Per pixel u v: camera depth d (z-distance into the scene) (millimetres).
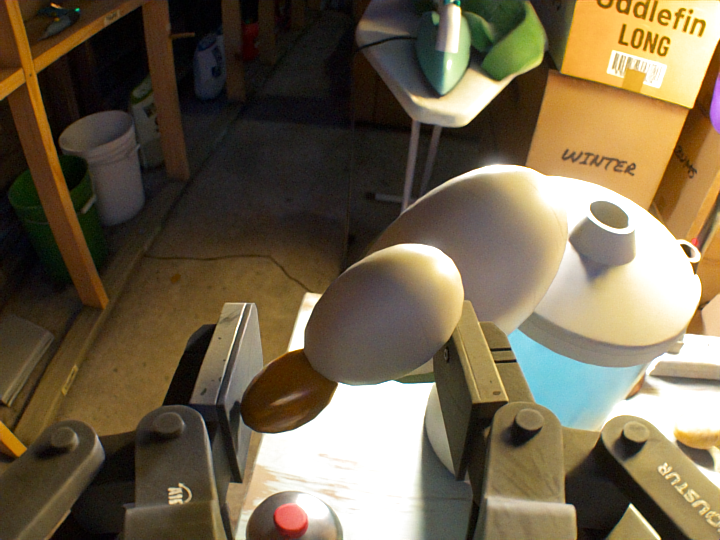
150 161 2091
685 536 53
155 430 74
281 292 1651
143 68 2405
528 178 158
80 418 1248
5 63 924
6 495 59
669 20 788
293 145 2316
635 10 795
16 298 1545
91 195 1544
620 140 1006
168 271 1692
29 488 61
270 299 1626
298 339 586
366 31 1012
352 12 3862
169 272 1689
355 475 467
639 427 72
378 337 86
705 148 1134
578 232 319
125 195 1805
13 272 1548
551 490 64
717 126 642
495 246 143
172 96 1753
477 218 146
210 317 1557
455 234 146
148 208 1879
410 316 87
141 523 54
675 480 62
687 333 950
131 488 72
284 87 2784
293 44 3307
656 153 1004
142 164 2107
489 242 144
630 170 1049
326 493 451
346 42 3390
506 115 1387
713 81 1099
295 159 2229
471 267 142
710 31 779
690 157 1218
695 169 1187
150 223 1815
